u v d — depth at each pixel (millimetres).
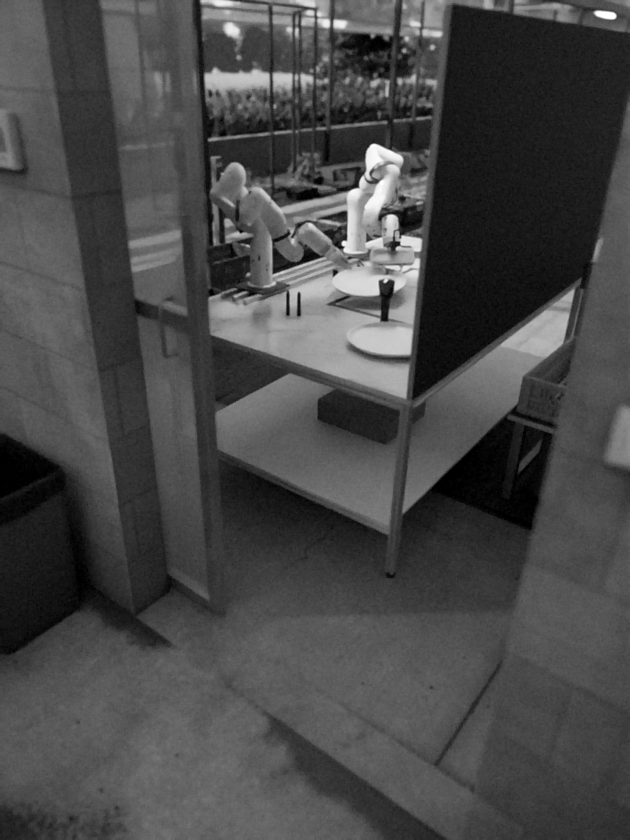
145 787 1687
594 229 3146
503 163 2024
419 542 2569
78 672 1993
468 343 2245
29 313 1874
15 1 1411
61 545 2053
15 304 1904
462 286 2054
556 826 1344
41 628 2105
